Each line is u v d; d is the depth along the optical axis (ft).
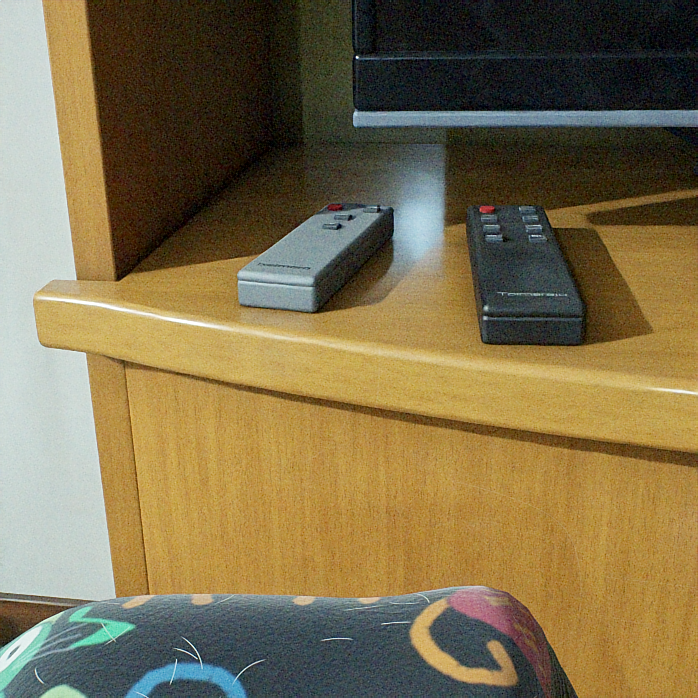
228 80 2.575
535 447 1.631
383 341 1.574
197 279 1.869
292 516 1.872
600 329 1.606
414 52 1.792
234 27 2.607
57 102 1.779
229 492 1.916
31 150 3.363
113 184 1.858
